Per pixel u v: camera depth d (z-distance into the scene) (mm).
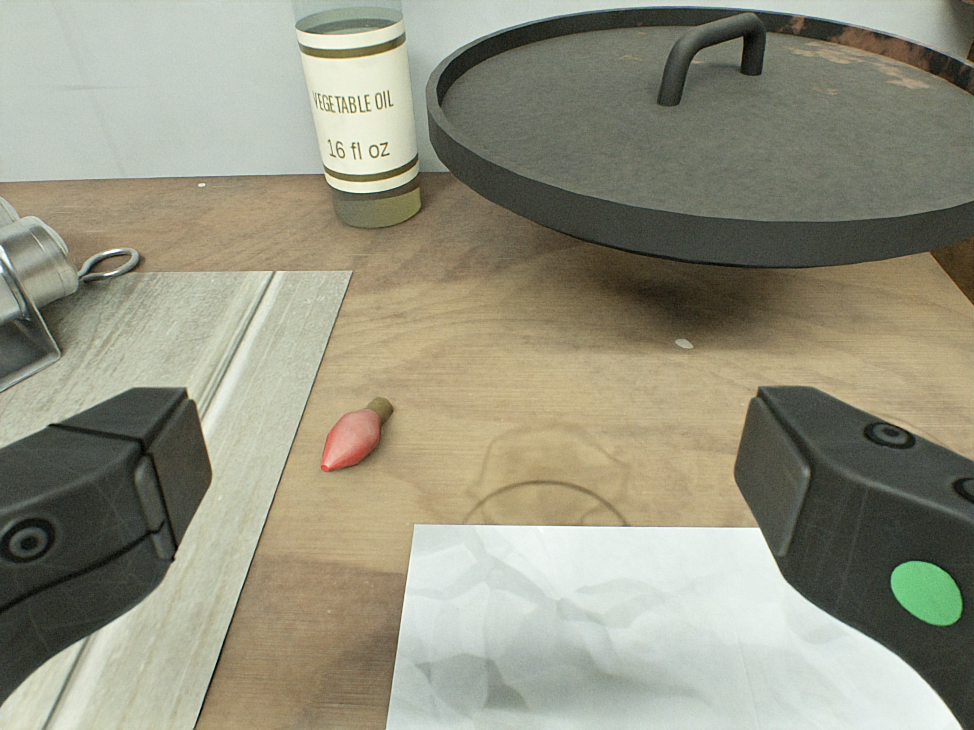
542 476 286
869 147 254
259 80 475
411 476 289
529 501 277
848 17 428
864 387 320
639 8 392
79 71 475
